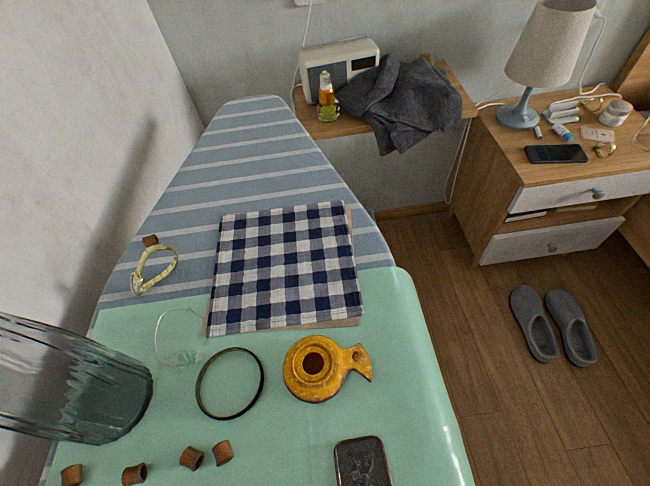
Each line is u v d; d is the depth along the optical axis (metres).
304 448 0.298
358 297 0.378
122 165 0.588
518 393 1.088
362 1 0.839
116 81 0.608
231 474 0.292
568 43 0.794
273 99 0.642
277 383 0.333
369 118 0.812
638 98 1.135
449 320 1.250
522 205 0.962
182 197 0.504
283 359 0.346
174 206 0.494
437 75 0.831
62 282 0.420
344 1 0.834
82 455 0.310
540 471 0.965
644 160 0.894
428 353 0.348
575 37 0.786
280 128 0.586
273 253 0.426
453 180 1.357
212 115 1.041
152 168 0.693
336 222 0.447
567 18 0.759
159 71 0.797
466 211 1.277
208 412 0.315
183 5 0.800
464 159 1.227
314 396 0.305
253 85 0.979
